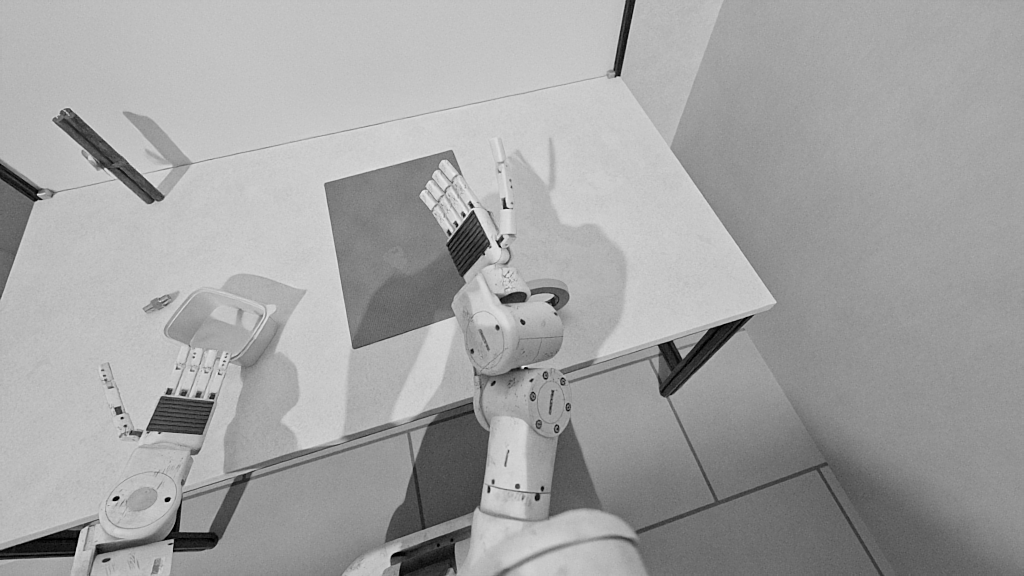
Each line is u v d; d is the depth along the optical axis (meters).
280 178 1.121
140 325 0.911
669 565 1.289
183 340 0.871
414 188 1.092
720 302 0.920
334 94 1.115
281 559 1.311
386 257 0.986
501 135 1.192
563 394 0.515
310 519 1.364
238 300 0.870
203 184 1.114
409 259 0.983
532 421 0.473
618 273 0.960
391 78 1.126
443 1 1.010
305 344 0.884
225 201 1.083
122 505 0.556
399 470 1.433
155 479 0.589
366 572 0.977
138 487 0.575
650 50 1.425
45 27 0.835
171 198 1.091
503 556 0.223
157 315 0.922
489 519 0.447
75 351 0.883
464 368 0.853
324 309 0.924
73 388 0.843
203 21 0.903
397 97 1.175
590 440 1.473
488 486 0.473
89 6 0.829
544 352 0.517
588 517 0.235
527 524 0.445
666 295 0.930
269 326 0.871
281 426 0.801
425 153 1.160
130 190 1.107
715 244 0.996
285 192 1.096
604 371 1.596
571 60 1.242
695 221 1.031
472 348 0.511
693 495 1.384
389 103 1.182
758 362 1.606
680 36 1.414
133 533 0.546
